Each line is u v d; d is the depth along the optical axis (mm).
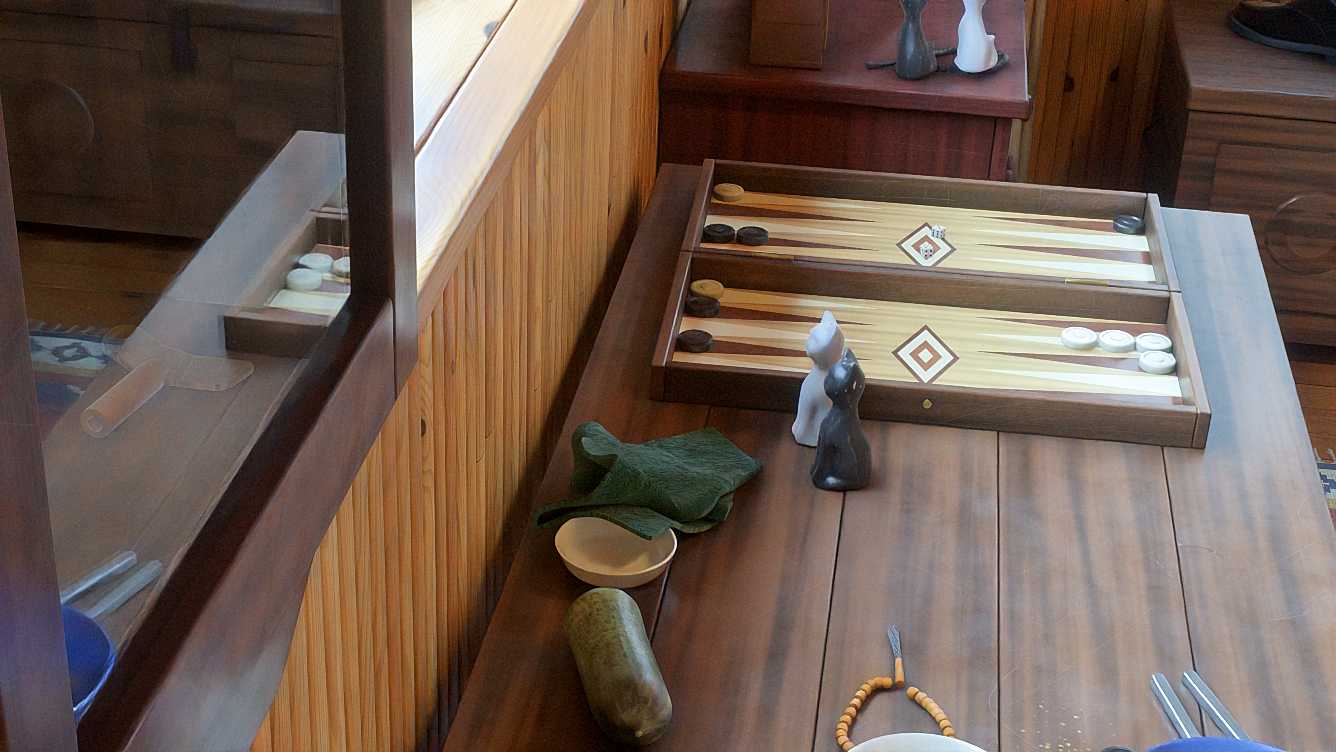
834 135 2414
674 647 1494
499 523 1659
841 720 1414
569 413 1792
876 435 1778
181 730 466
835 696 1449
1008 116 2358
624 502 1589
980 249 2112
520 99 1325
